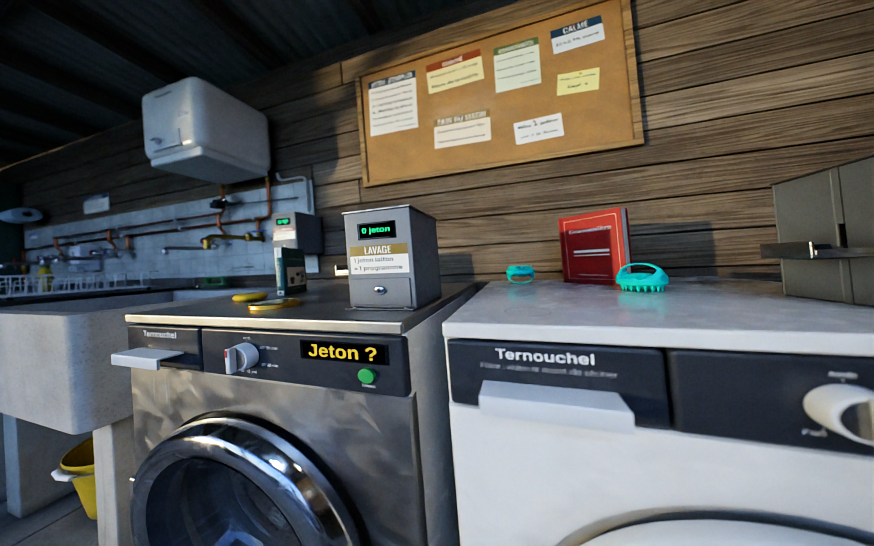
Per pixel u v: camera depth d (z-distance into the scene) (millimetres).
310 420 350
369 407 322
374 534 321
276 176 1176
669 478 228
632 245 756
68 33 1166
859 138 616
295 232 957
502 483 273
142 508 397
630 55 740
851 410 178
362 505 326
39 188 1865
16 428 750
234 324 388
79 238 1681
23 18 1099
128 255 1515
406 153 962
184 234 1359
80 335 552
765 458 209
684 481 225
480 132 877
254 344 376
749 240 676
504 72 852
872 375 188
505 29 845
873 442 175
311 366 344
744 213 680
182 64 1334
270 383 372
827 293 307
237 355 360
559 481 256
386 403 314
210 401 411
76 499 802
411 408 307
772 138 662
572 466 252
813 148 640
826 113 632
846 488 195
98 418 566
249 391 385
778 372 203
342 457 335
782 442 203
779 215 354
